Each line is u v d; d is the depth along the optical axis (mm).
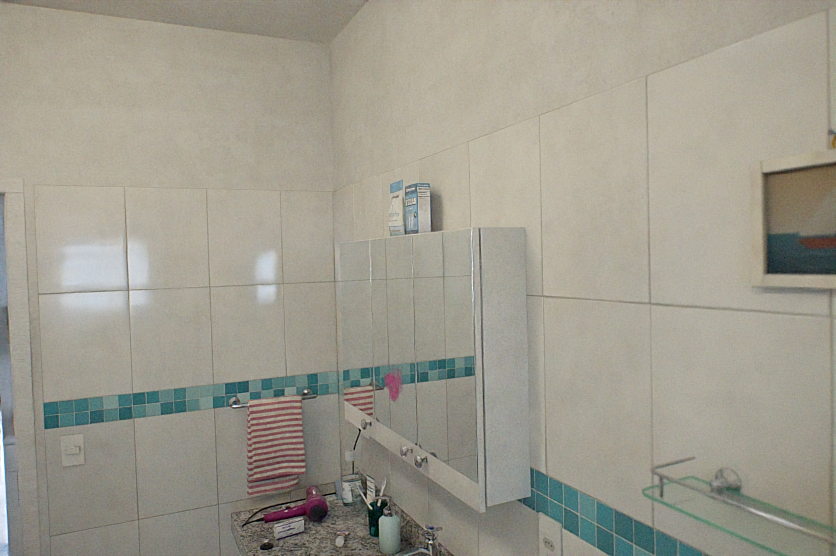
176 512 2393
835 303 771
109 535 2287
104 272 2270
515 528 1453
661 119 1014
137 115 2320
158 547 2363
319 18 2359
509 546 1479
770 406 856
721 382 927
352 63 2387
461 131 1633
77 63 2229
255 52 2512
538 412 1353
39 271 2178
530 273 1362
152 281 2343
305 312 2610
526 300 1378
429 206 1706
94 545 2265
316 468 2640
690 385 979
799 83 803
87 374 2250
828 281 763
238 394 2491
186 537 2408
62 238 2209
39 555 2185
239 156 2489
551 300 1297
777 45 828
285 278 2570
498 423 1349
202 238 2422
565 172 1240
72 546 2234
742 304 890
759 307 866
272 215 2544
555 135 1265
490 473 1341
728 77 898
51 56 2192
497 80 1467
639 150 1059
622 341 1113
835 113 762
